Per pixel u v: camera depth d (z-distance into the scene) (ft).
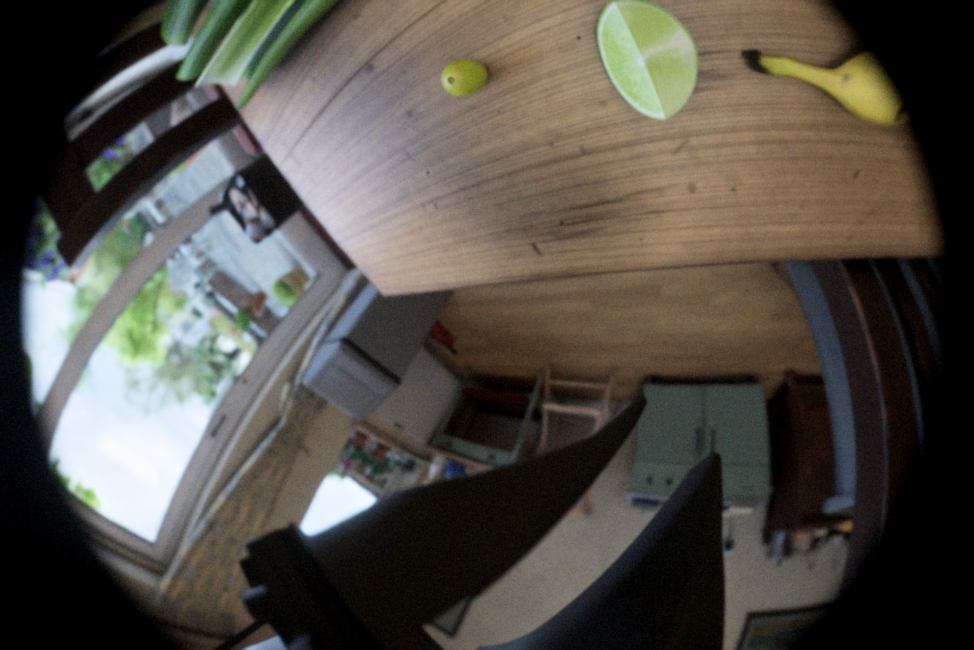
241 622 1.819
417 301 4.489
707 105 0.269
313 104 0.485
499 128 0.436
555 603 3.518
